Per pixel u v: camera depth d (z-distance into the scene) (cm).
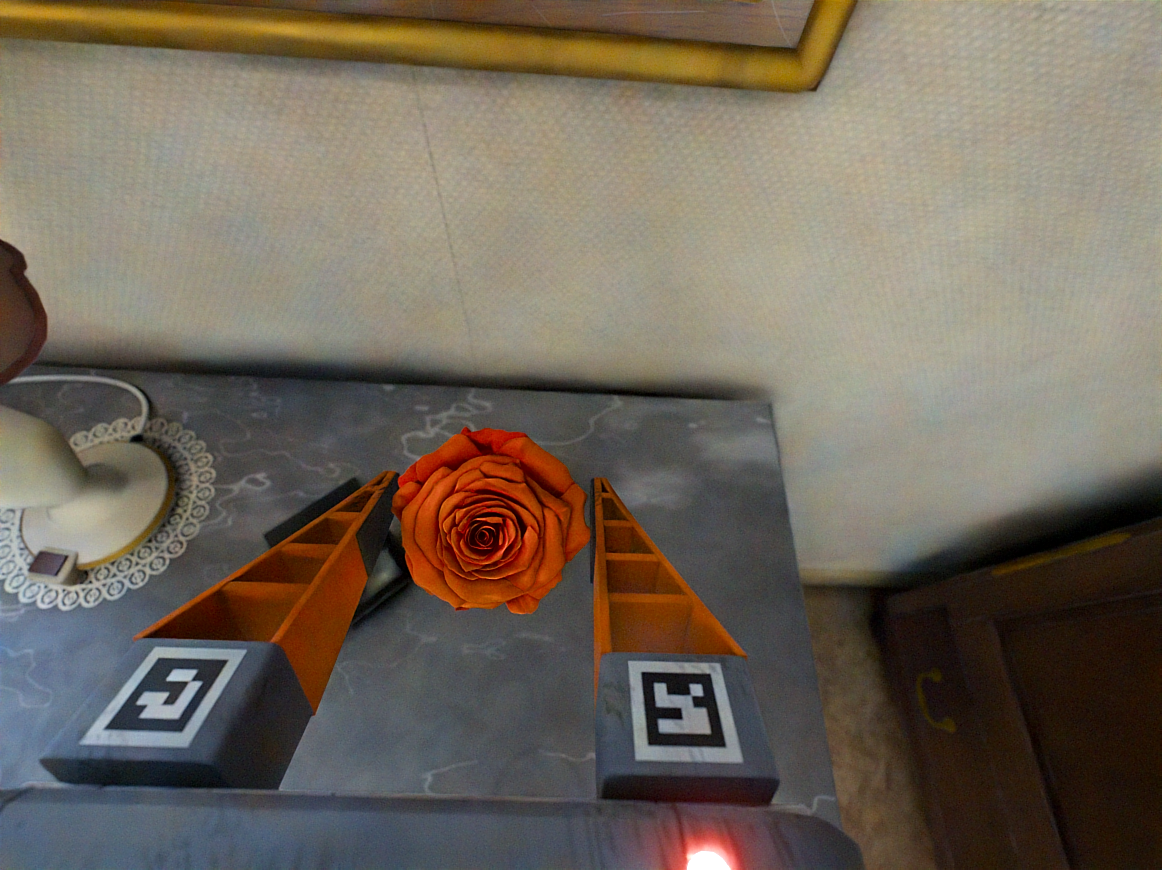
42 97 27.0
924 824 105.6
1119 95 25.5
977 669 86.5
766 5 21.1
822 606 125.2
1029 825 75.7
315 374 50.5
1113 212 31.6
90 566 38.1
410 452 44.8
